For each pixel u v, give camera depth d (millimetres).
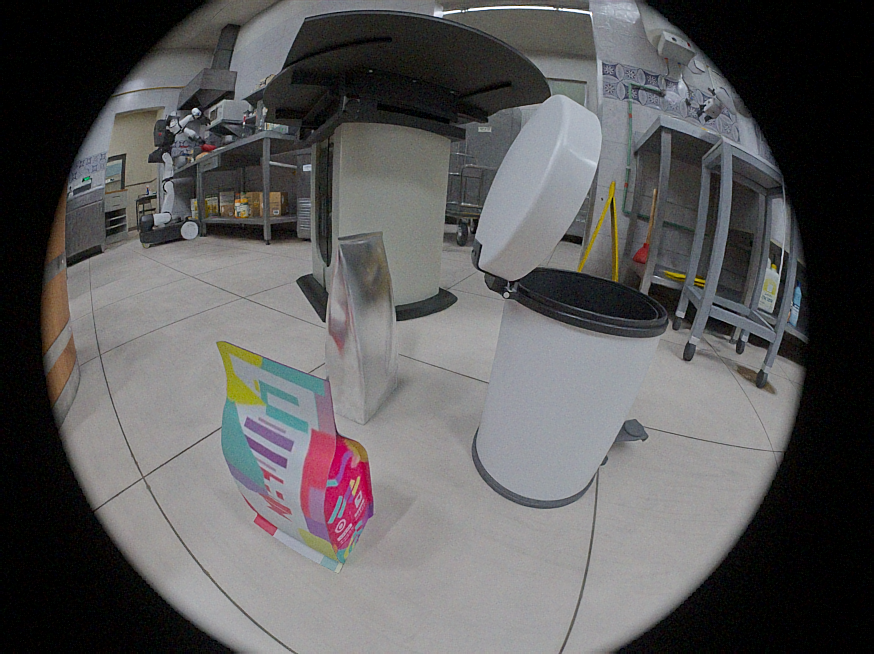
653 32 732
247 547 250
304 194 2100
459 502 359
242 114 2606
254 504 262
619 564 239
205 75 2189
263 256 1710
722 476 317
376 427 488
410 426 497
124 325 703
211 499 297
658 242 982
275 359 654
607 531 293
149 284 1118
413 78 680
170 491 280
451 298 1083
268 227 2059
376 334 470
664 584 178
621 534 283
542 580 243
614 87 1237
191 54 2356
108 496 202
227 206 2625
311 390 200
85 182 1617
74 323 633
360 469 280
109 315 752
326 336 453
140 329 697
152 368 535
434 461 427
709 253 1240
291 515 225
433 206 916
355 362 448
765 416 425
